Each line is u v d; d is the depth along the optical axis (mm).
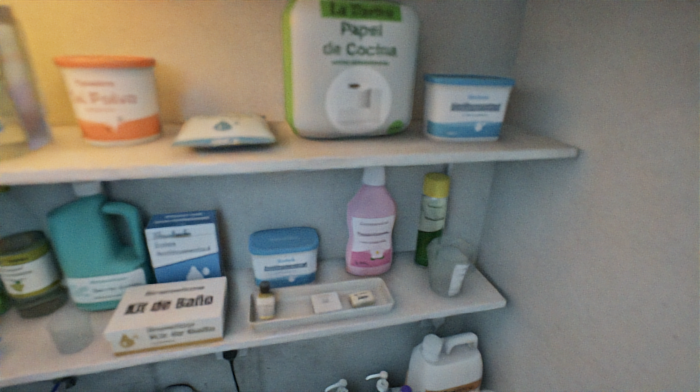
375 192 783
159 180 746
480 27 780
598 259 651
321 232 890
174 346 641
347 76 563
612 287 627
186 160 493
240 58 691
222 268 803
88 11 607
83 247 660
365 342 1080
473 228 1003
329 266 894
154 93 568
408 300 785
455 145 616
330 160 530
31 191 696
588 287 675
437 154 569
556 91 721
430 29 756
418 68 783
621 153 596
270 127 693
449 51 785
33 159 475
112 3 610
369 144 602
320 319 702
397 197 902
